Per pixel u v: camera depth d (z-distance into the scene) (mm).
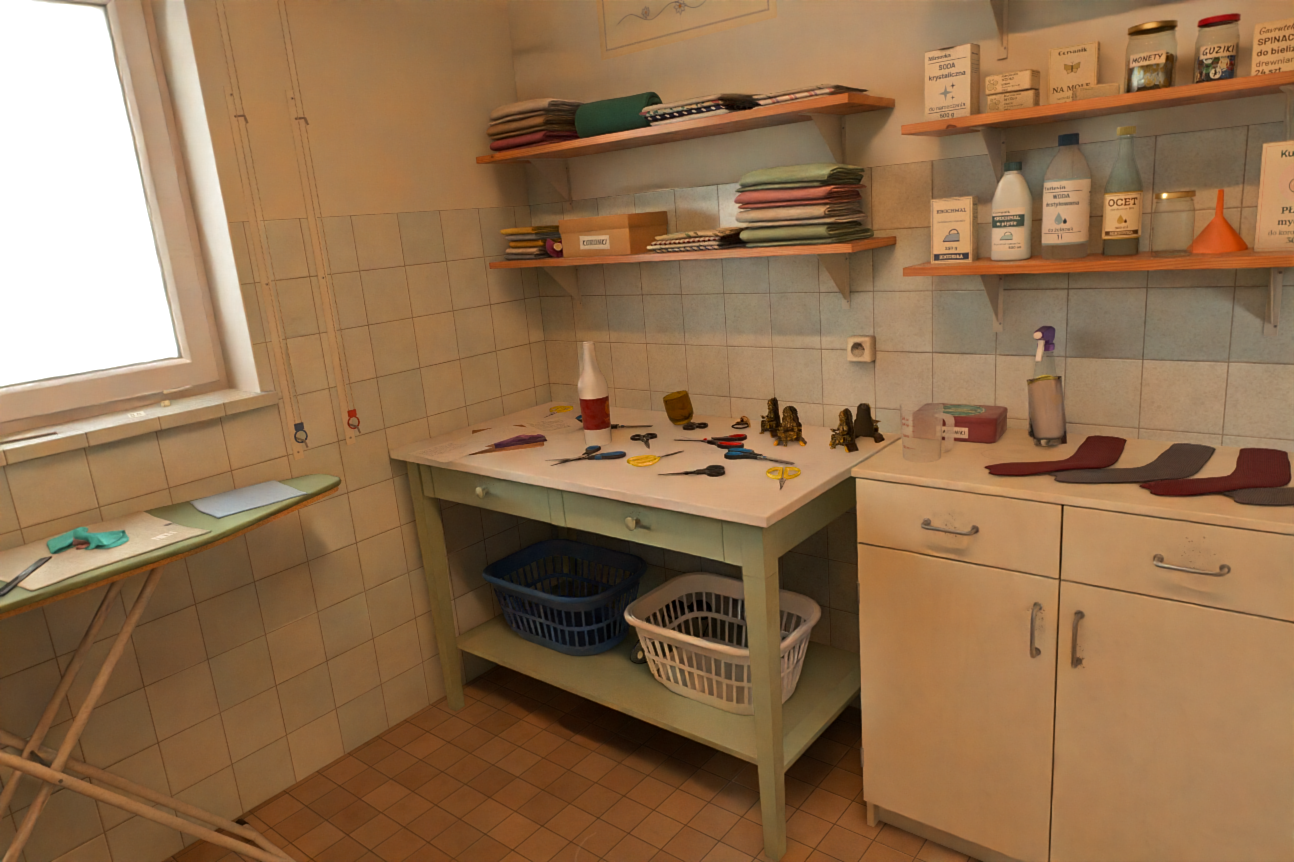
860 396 2268
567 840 2077
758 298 2394
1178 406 1808
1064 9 1766
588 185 2686
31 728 1879
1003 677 1713
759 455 2087
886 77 2026
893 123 2042
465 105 2630
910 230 2078
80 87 1990
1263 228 1553
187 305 2194
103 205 2048
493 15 2682
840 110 1993
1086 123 1790
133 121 2072
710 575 2463
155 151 2104
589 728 2530
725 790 2208
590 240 2440
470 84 2638
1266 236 1553
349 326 2391
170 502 2062
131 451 1985
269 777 2326
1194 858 1563
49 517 1869
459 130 2621
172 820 1797
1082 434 1918
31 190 1967
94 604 1954
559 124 2500
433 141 2552
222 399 2146
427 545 2544
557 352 2953
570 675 2407
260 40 2130
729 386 2529
